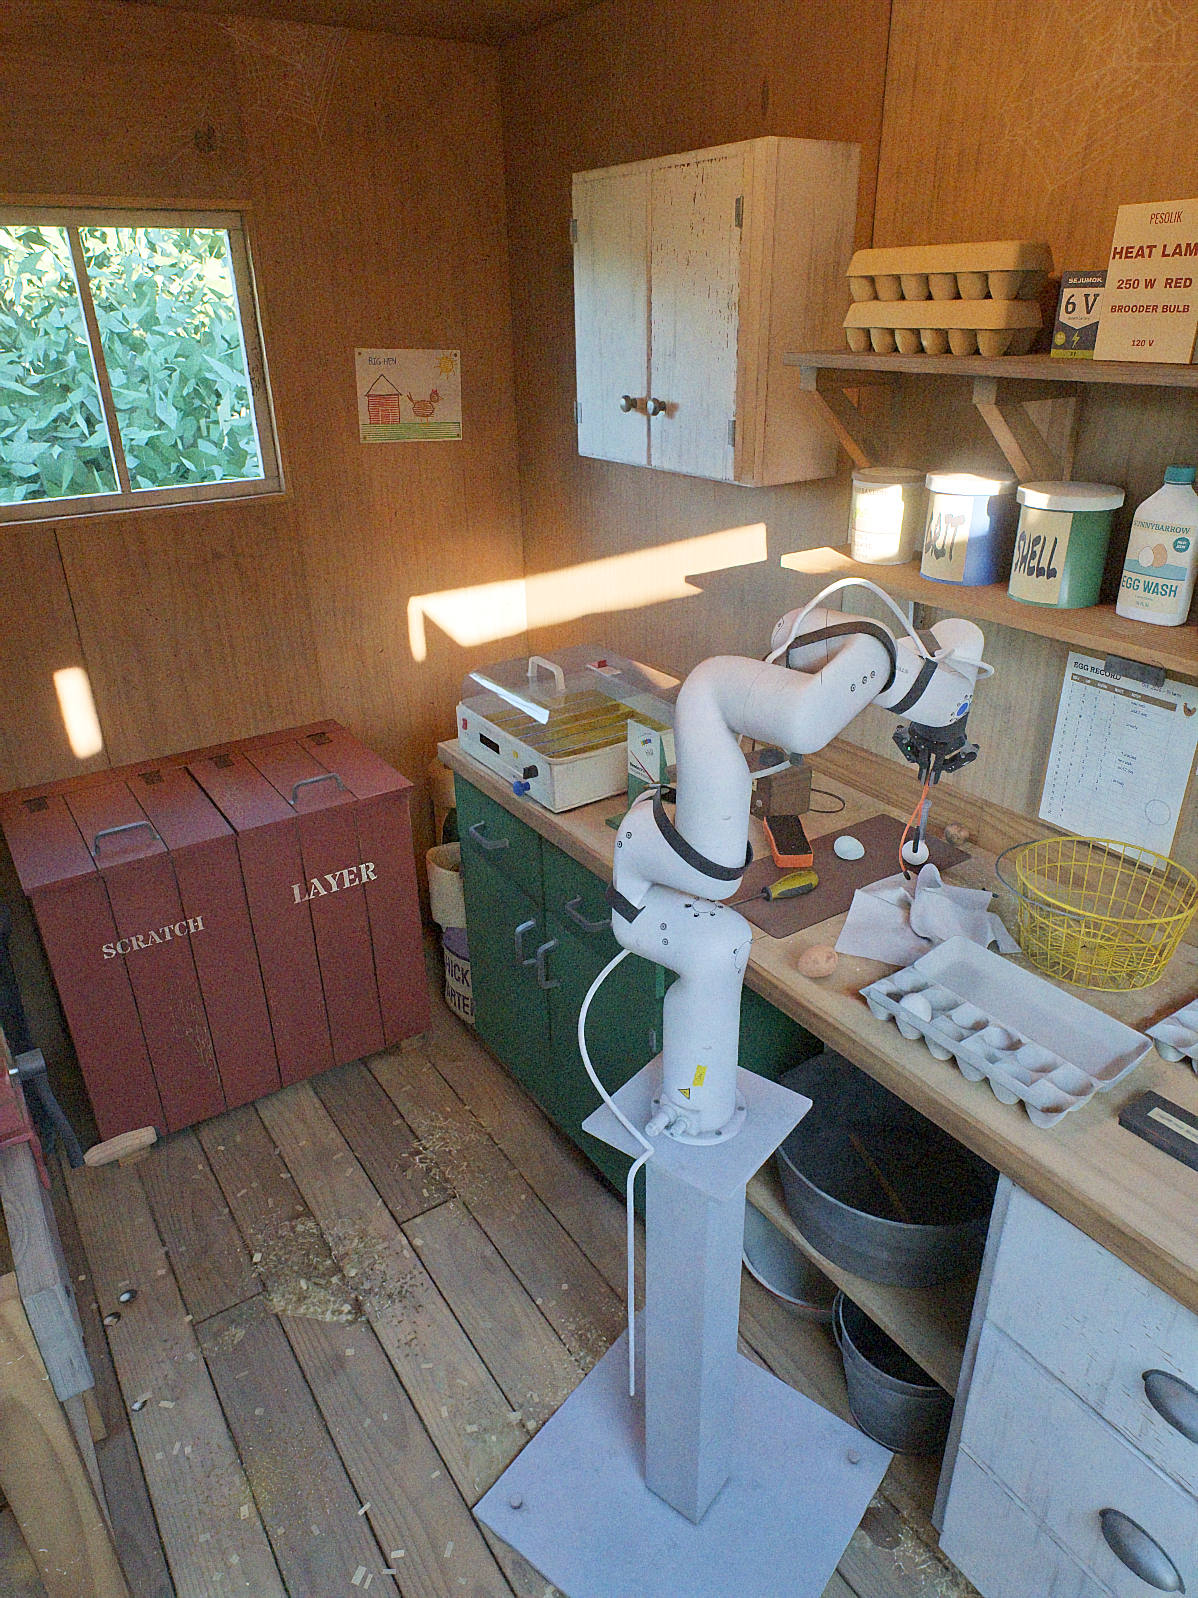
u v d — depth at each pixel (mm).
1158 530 1339
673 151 2050
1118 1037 1314
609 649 2703
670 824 1186
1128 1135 1204
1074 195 1428
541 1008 2253
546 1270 2102
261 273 2335
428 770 2894
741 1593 1561
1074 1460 1256
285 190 2304
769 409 1773
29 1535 1173
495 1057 2696
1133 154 1353
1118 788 1568
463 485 2781
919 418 1729
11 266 3868
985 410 1419
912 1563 1605
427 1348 1950
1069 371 1260
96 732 2483
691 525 2296
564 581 2804
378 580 2742
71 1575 1227
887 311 1540
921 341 1527
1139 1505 1188
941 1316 1630
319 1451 1779
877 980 1485
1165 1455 1138
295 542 2587
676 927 1227
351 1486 1726
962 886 1715
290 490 2536
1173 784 1492
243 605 2570
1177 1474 1131
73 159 2077
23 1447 1127
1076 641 1364
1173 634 1337
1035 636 1652
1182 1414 1077
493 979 2445
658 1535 1636
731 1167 1283
